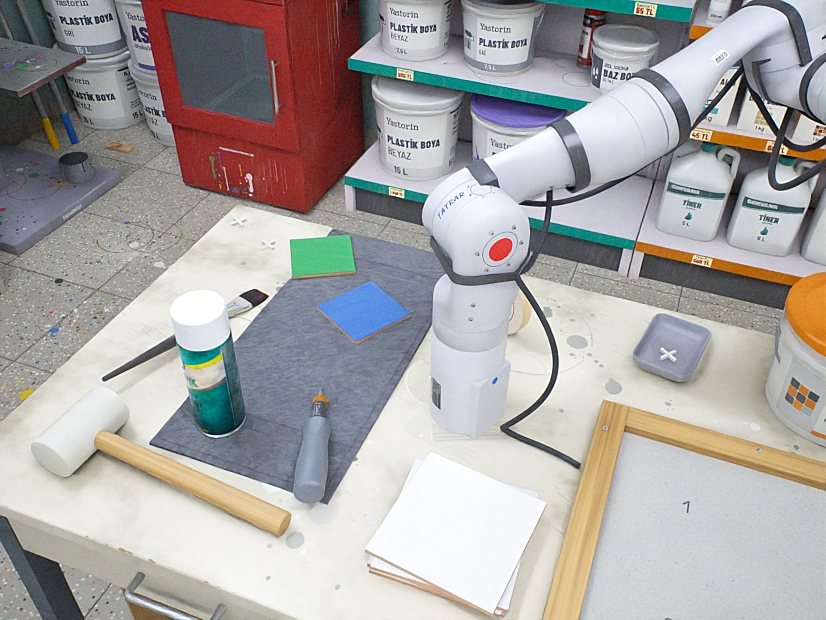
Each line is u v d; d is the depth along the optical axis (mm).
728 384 1076
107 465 947
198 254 1276
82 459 924
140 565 866
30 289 2385
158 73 2553
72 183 2774
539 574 848
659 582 832
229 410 953
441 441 984
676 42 2425
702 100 853
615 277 2501
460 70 2429
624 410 1001
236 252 1283
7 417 1002
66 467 907
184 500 910
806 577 842
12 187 2743
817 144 849
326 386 1047
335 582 835
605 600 814
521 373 1082
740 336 1153
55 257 2510
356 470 948
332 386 1047
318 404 995
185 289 1206
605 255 2503
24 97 3036
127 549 861
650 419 991
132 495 915
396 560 825
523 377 1076
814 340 918
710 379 1083
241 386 1044
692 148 2439
